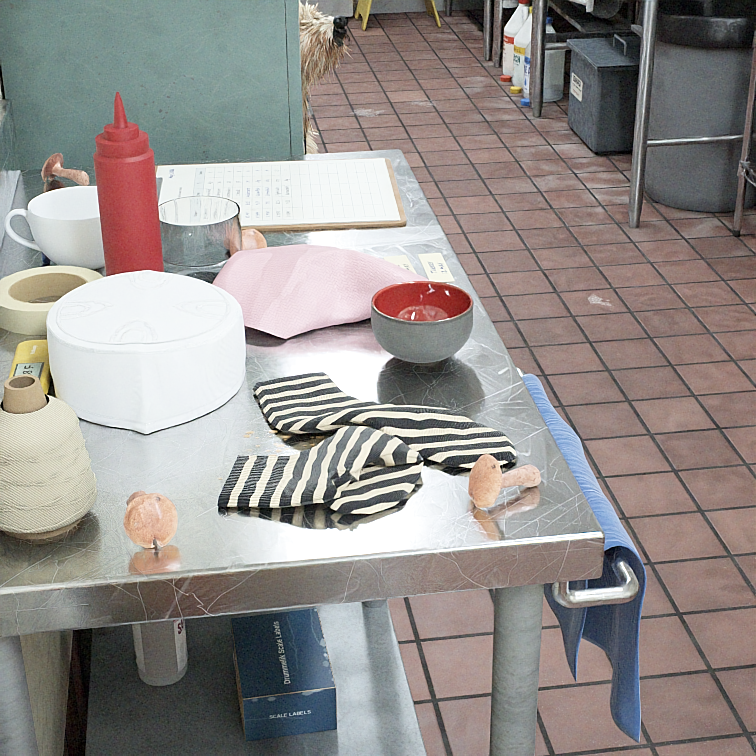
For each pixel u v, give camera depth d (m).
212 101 1.789
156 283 1.211
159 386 1.109
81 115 1.772
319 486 1.005
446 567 0.970
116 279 1.224
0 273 1.412
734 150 3.994
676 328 3.384
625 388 3.105
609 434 2.920
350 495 1.010
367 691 1.852
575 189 4.292
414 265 1.421
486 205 4.172
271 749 1.754
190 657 1.919
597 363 3.218
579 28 5.075
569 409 3.020
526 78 5.154
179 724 1.797
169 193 1.608
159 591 0.943
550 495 1.024
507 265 3.751
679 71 3.926
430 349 1.179
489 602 2.399
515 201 4.201
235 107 1.797
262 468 1.044
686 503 2.676
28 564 0.951
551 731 2.106
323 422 1.088
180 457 1.078
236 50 1.764
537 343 3.316
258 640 1.839
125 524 0.960
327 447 1.055
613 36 5.002
